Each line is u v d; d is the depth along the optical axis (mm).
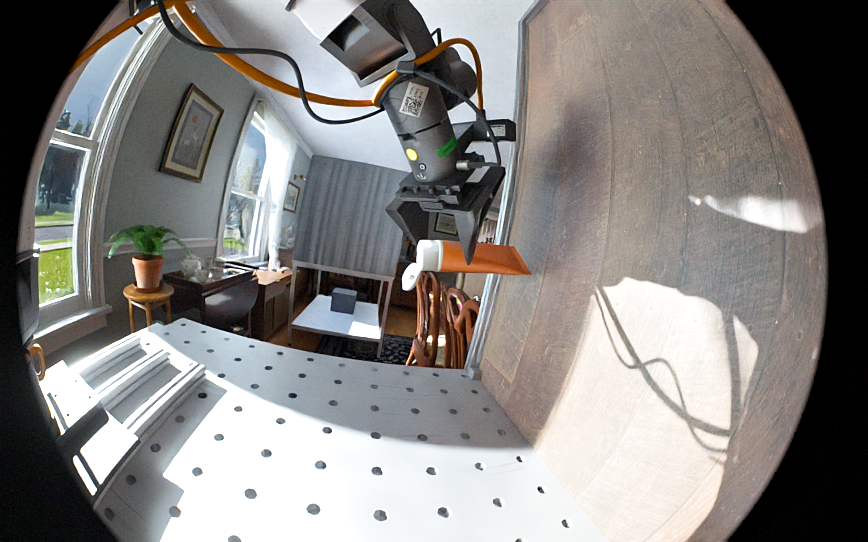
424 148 207
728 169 62
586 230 227
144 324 739
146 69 289
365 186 1920
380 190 1951
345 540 95
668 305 122
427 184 234
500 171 249
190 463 95
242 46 821
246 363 279
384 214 1988
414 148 210
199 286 878
